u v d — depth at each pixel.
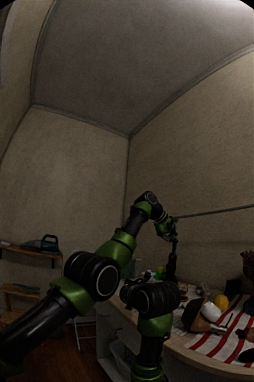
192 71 0.858
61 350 0.582
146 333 0.177
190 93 1.034
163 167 1.252
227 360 0.086
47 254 1.003
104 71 0.985
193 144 0.972
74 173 1.500
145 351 0.166
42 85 1.035
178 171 1.078
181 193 1.012
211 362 0.105
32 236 1.132
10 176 1.092
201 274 0.705
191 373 0.114
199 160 0.906
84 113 1.576
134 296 0.247
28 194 1.184
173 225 0.535
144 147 1.614
